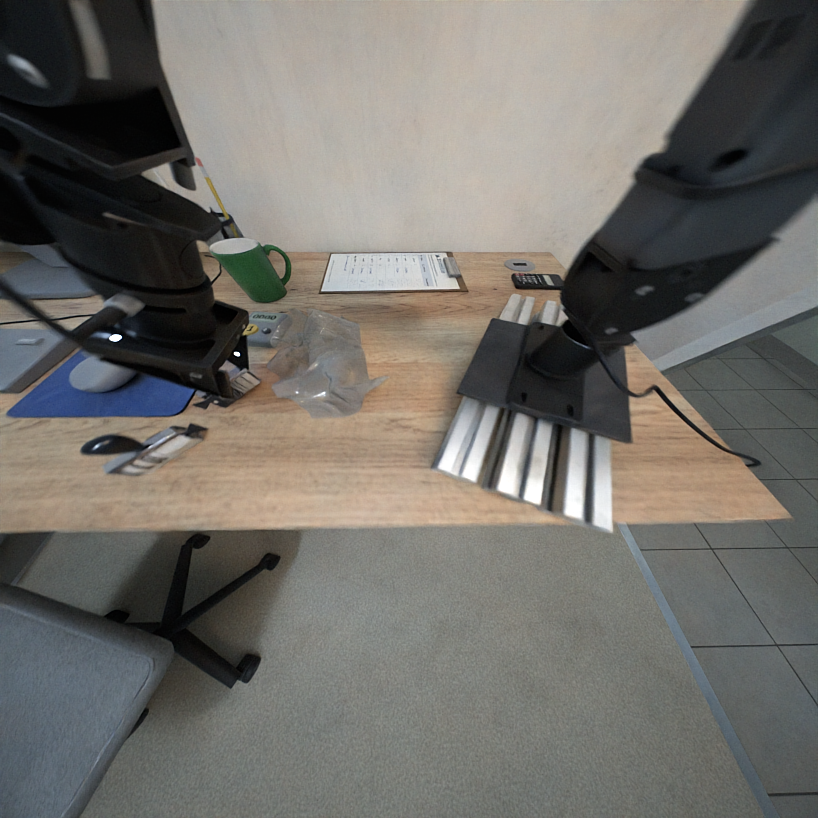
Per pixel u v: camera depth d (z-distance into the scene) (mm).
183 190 407
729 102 73
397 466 228
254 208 436
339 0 248
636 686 587
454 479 221
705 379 1203
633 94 311
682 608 675
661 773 513
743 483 220
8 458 231
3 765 274
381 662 609
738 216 87
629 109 324
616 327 154
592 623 655
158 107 86
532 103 317
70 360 307
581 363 199
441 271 458
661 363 599
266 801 490
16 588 392
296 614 663
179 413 261
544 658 615
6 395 277
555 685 587
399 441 244
